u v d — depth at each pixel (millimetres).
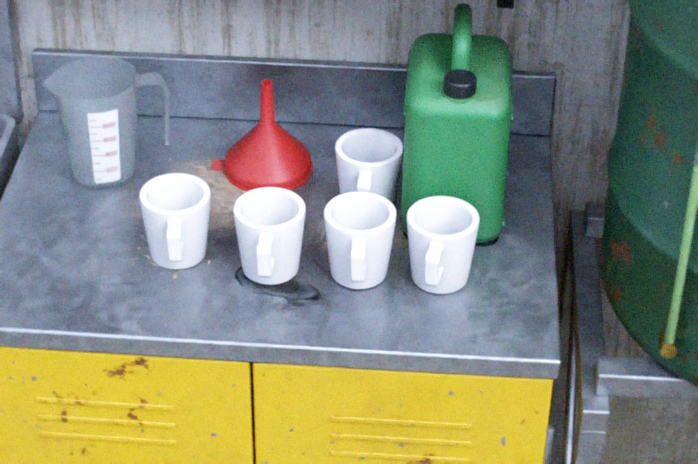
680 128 1873
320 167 2305
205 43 2350
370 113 2377
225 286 2086
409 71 2128
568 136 2400
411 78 2097
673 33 1834
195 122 2394
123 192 2249
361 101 2366
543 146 2358
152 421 2090
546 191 2267
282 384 2036
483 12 2288
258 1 2303
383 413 2054
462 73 2052
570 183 2449
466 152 2071
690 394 2074
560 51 2316
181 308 2049
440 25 2306
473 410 2040
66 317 2031
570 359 2421
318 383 2031
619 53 2311
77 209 2216
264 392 2047
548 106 2349
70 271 2106
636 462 2779
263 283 2088
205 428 2091
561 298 2487
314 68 2339
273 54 2353
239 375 2033
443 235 2020
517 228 2196
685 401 2690
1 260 2122
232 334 2011
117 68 2361
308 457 2108
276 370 2023
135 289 2078
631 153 1996
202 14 2321
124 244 2154
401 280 2102
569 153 2417
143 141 2352
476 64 2118
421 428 2064
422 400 2036
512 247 2162
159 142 2350
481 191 2105
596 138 2398
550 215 2221
